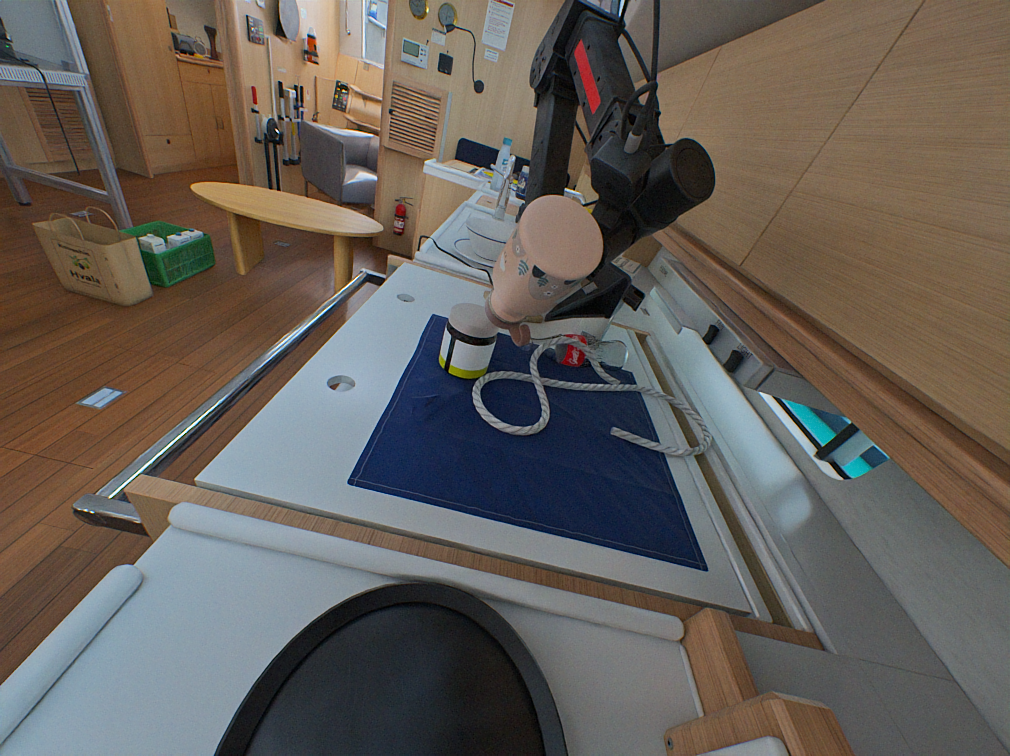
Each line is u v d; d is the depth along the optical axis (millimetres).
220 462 305
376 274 779
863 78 386
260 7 2605
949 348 255
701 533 388
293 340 537
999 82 269
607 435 476
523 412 465
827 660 307
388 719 199
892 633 347
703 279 583
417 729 199
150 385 1434
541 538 331
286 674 202
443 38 2375
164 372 1503
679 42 990
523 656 236
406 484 336
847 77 407
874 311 311
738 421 592
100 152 1981
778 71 534
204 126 3466
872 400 284
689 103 823
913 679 315
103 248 1579
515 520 338
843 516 459
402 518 310
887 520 417
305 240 2907
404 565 263
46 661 181
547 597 273
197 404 1424
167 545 248
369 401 409
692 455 493
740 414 612
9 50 1556
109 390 1375
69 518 1017
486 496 350
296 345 542
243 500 286
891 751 265
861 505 446
